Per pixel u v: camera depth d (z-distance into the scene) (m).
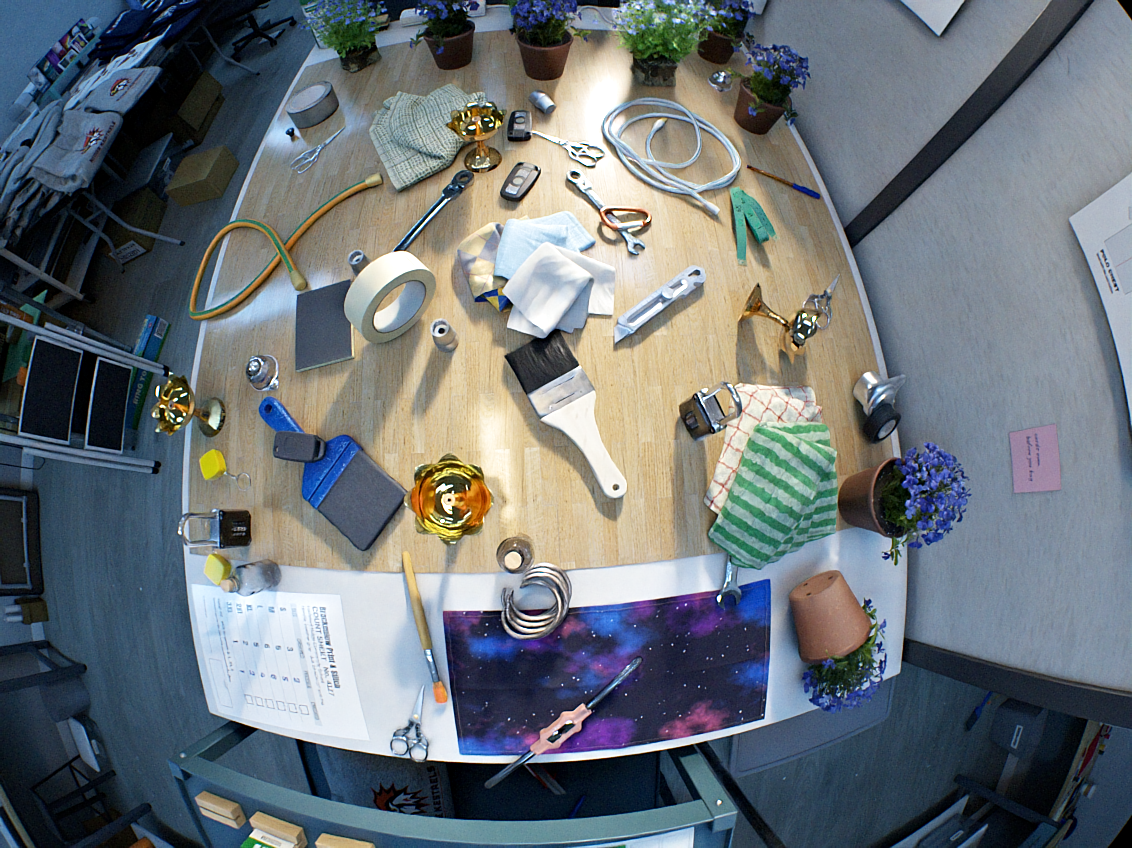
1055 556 0.220
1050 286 0.224
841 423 0.517
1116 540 0.134
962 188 0.322
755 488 0.439
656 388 0.519
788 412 0.477
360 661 0.443
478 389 0.514
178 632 1.080
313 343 0.511
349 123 0.611
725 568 0.478
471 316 0.533
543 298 0.512
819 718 0.745
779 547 0.458
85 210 1.226
